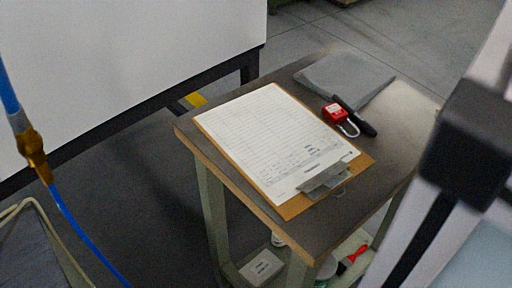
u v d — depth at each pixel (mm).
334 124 786
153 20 788
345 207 639
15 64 607
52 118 730
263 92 864
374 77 906
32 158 438
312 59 975
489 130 97
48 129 735
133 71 825
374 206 639
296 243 601
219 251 1114
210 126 781
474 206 110
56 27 633
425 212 129
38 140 436
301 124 787
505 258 122
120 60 784
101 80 775
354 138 762
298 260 686
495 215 106
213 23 914
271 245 1221
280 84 892
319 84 880
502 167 96
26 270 529
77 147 836
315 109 827
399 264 153
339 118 781
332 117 780
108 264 653
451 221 121
